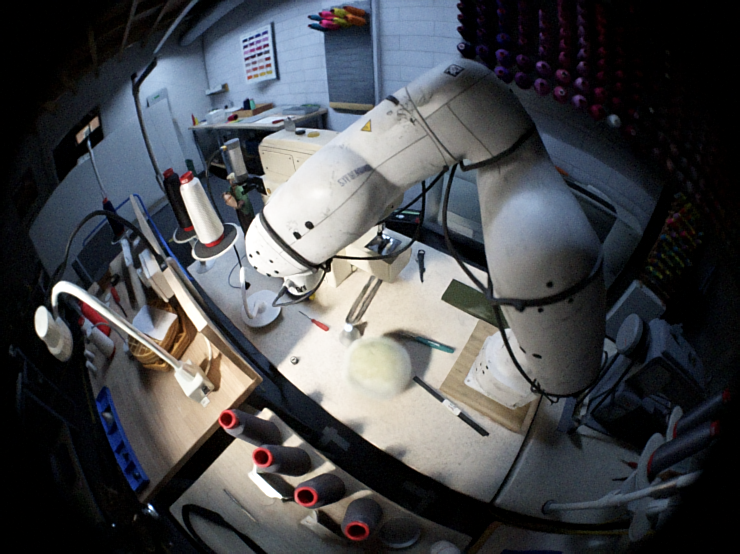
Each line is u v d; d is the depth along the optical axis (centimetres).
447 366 51.3
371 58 120.2
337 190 17.5
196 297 61.0
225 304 63.2
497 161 15.6
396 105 16.2
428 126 16.0
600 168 89.2
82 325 33.6
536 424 41.2
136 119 82.2
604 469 26.9
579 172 100.2
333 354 54.1
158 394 40.8
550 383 19.5
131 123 80.4
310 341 56.2
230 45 164.9
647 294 85.6
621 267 94.4
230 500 30.7
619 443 29.8
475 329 55.1
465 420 42.6
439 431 42.3
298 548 25.3
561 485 29.0
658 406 29.5
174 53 150.3
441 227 179.7
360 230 20.4
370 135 18.0
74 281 77.8
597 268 10.4
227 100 234.6
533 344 15.6
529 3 42.8
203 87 227.2
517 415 41.1
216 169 320.2
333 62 136.2
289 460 29.7
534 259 11.6
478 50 80.3
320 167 17.7
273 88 186.6
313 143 44.5
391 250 57.3
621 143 69.4
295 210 18.9
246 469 36.3
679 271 60.3
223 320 147.5
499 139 15.3
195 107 236.8
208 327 31.9
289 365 52.3
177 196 45.9
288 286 33.5
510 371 39.4
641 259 94.0
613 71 43.9
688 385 13.5
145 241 34.8
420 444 40.8
